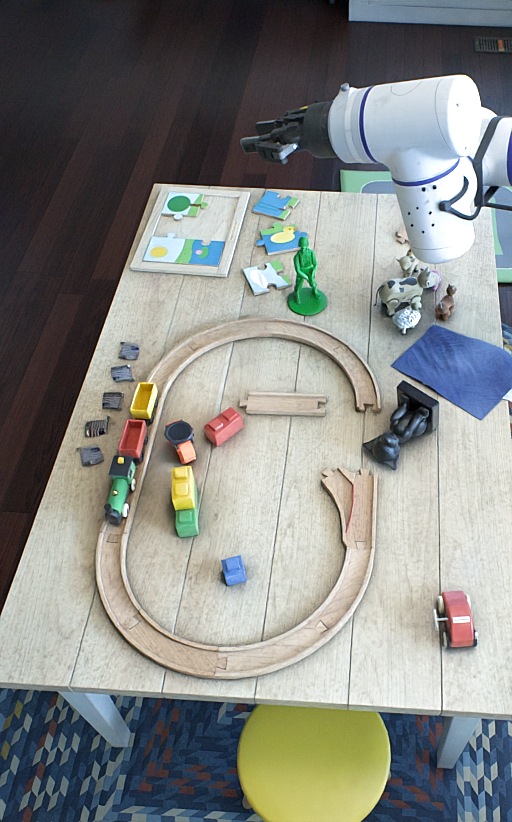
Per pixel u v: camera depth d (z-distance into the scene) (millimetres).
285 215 1656
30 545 1167
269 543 1175
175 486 1151
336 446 1289
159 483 1239
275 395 1342
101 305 2277
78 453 1273
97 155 2745
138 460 1245
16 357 2145
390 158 1007
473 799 1462
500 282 2357
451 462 1272
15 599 1113
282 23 3375
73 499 1218
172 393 1355
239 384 1369
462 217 1049
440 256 1090
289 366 1397
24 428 1994
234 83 3060
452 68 3155
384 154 1003
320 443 1292
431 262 1105
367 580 1126
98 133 2831
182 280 1536
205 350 1413
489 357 1406
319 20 3397
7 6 3440
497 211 2564
